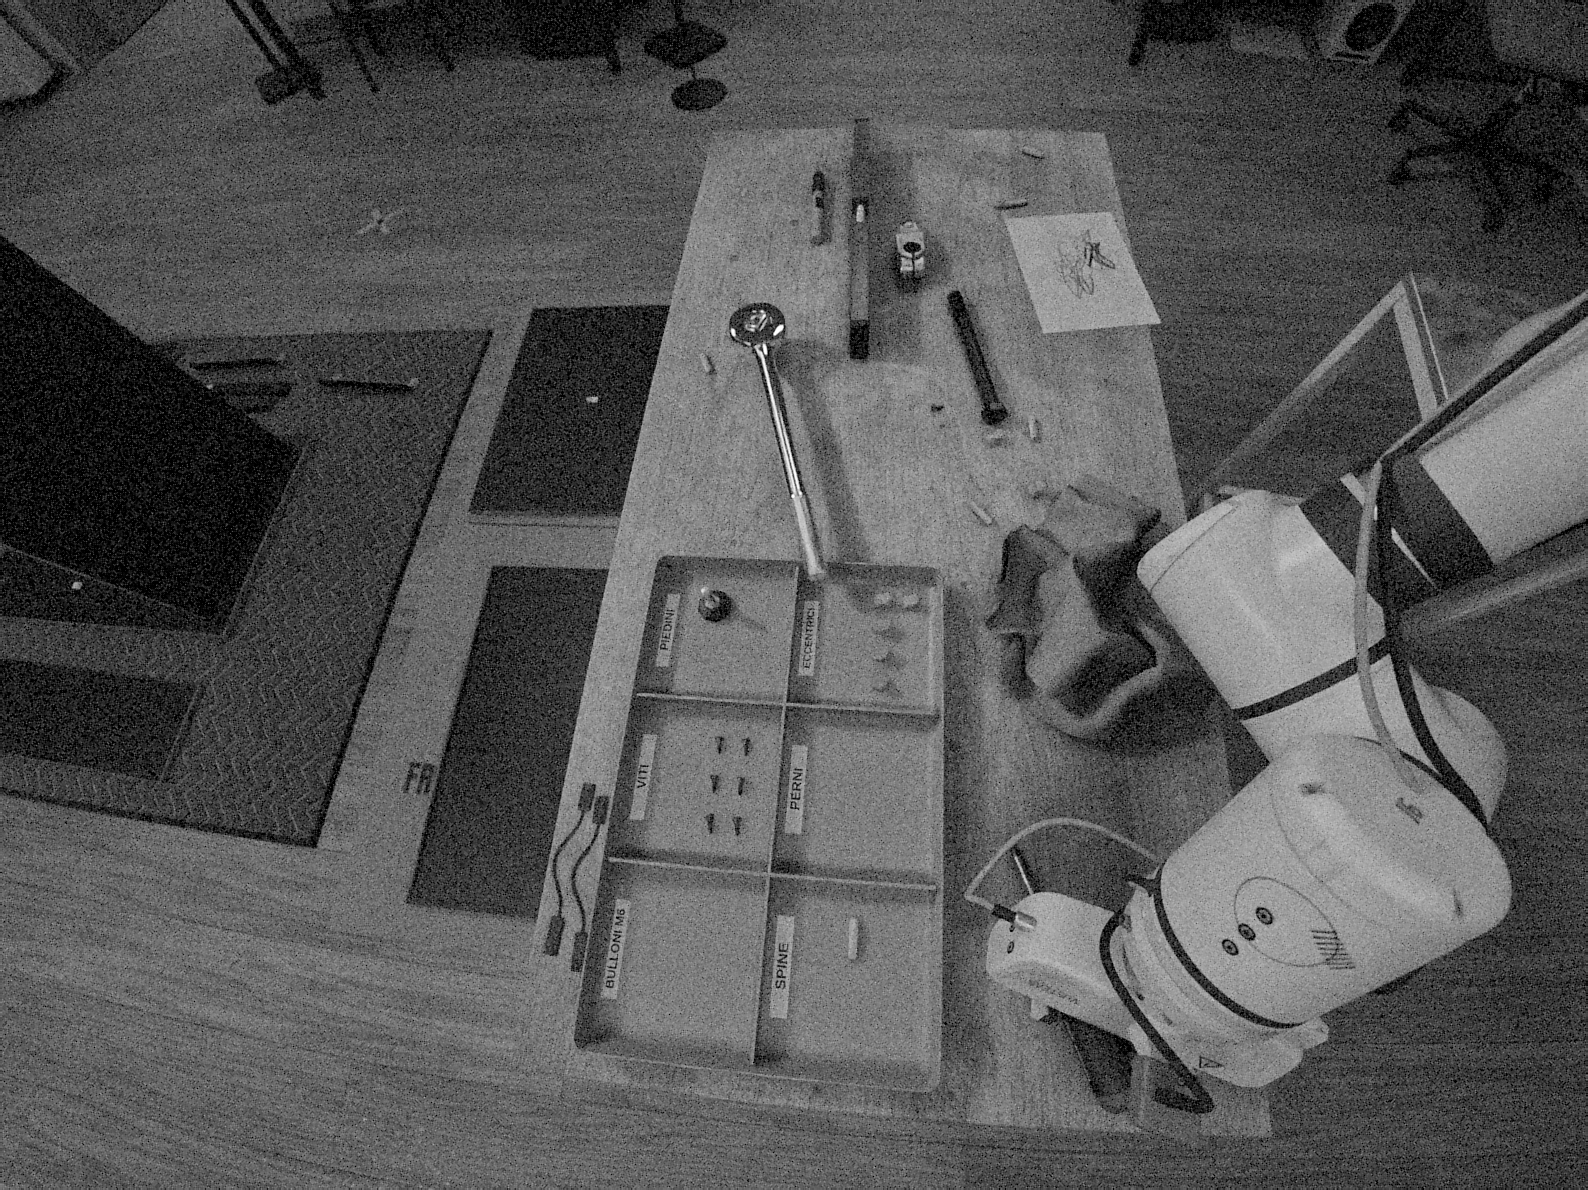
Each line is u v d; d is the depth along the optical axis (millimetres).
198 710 1350
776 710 540
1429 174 1871
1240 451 1165
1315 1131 957
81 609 1445
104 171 2327
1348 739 274
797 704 518
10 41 2478
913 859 488
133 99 2568
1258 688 350
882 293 730
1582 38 1419
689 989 459
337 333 1802
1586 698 1203
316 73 2431
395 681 1359
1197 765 506
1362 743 273
